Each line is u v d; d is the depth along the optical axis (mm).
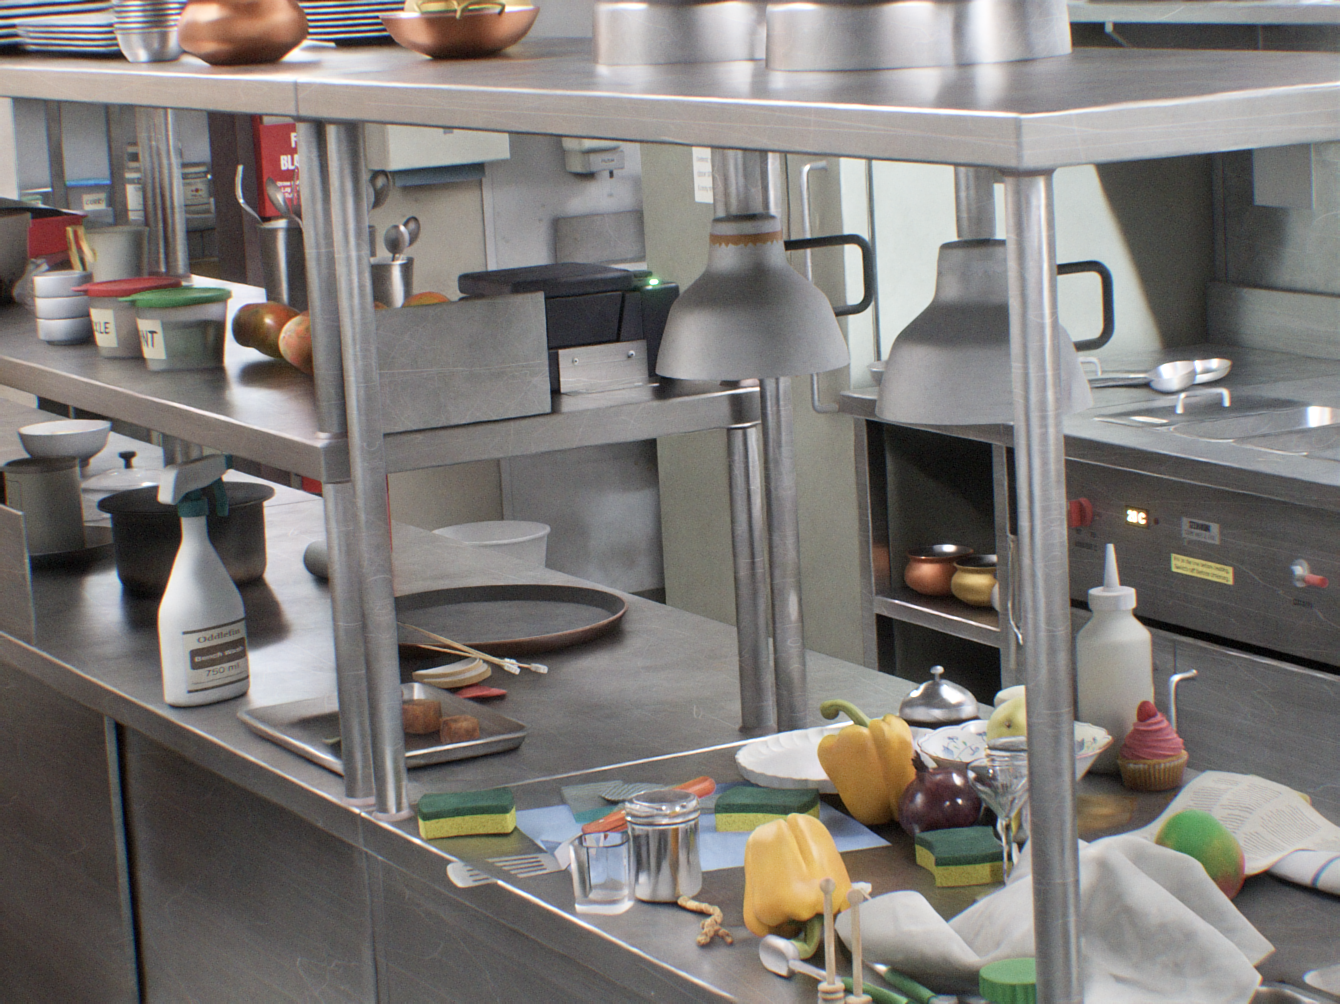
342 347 3326
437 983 3324
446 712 3811
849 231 6087
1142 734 3346
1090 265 2922
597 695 3874
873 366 6082
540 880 3154
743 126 2571
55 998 4543
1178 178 6395
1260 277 6320
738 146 2581
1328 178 6115
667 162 6614
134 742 4180
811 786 3344
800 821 2913
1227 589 5240
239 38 3666
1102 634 3389
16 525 4298
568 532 8240
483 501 8128
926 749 3317
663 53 3159
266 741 3744
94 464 5743
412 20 3497
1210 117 2329
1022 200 2297
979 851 3066
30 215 4815
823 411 6157
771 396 3532
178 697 3921
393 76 3227
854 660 6241
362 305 3310
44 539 4865
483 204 8030
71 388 4005
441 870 3268
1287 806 3154
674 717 3750
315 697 3840
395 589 4544
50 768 4428
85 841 4340
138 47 3884
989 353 2816
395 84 3107
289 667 4108
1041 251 2302
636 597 4401
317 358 3386
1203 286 6450
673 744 3630
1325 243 6145
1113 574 3400
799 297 3170
